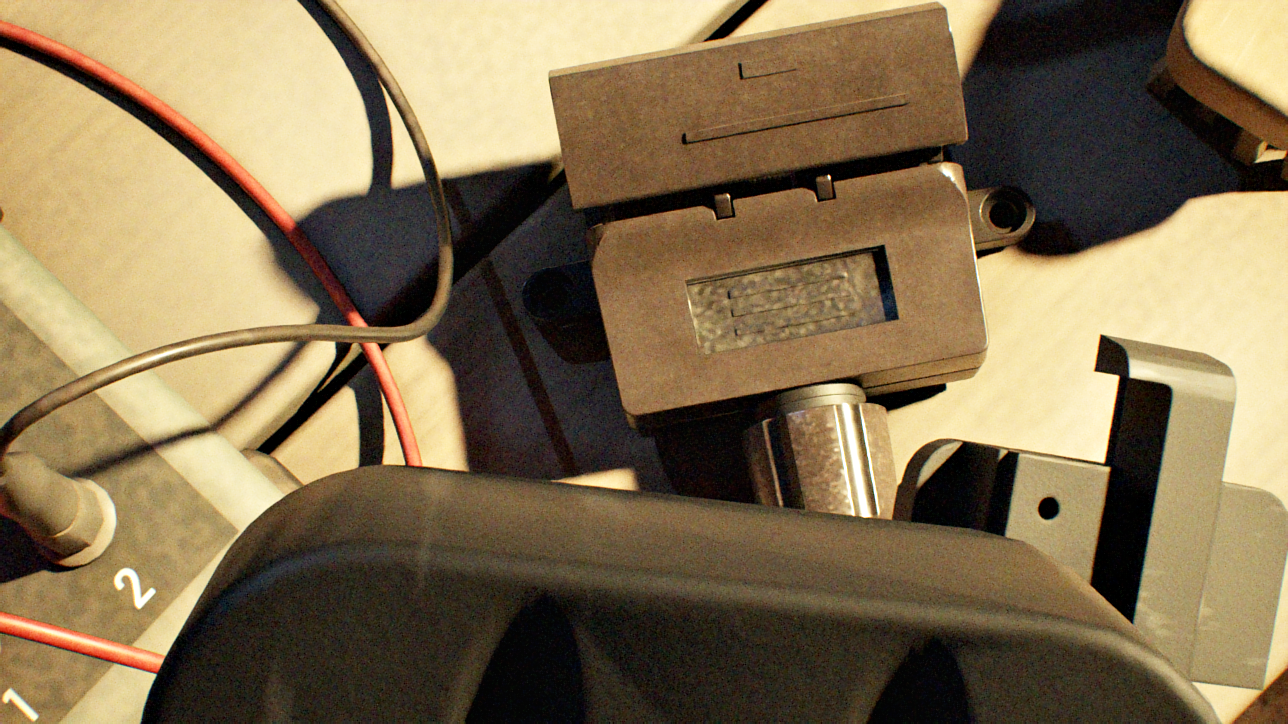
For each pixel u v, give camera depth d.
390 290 0.602
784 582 0.128
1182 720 0.128
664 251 0.574
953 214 0.575
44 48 0.612
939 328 0.571
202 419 0.550
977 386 0.594
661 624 0.127
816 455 0.563
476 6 0.613
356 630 0.126
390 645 0.126
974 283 0.573
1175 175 0.601
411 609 0.126
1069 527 0.416
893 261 0.575
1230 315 0.595
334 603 0.126
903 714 0.129
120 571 0.537
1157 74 0.597
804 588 0.127
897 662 0.128
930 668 0.128
